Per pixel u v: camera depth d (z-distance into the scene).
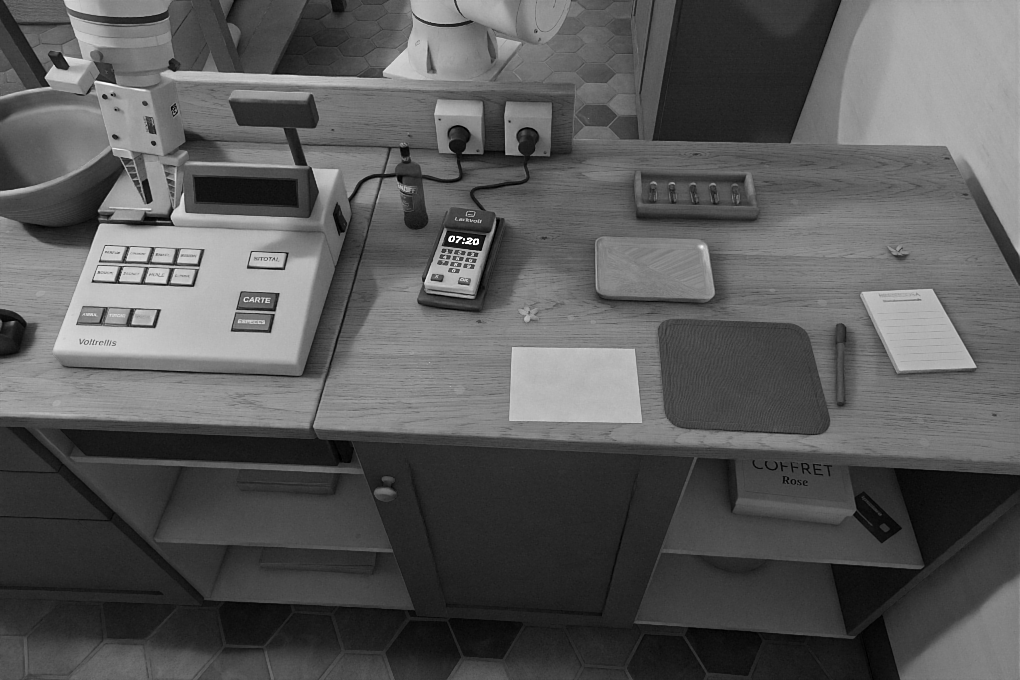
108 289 1.025
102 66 0.783
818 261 1.129
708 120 2.243
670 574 1.638
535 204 1.222
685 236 1.168
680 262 1.126
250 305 1.005
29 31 3.392
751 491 1.260
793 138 2.271
